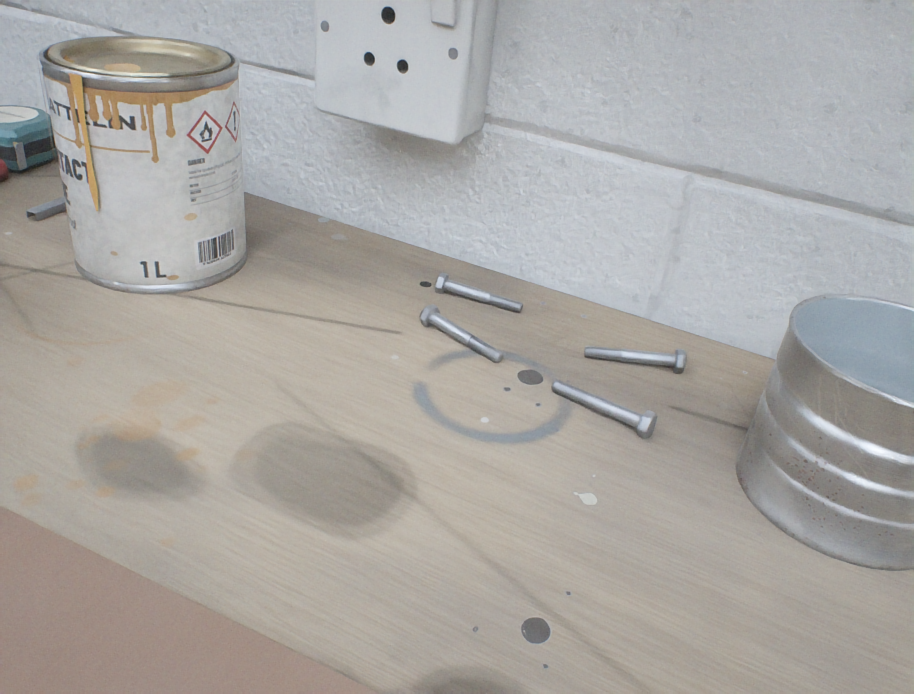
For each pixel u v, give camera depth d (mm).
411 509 341
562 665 281
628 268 525
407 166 571
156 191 446
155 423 373
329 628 284
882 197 435
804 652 297
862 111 421
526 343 476
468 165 547
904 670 295
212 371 415
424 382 428
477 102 506
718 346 499
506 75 505
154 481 339
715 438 412
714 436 413
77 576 288
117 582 287
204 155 453
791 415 341
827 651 299
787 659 294
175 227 462
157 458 352
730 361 484
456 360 451
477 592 306
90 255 472
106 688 251
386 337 464
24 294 463
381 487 351
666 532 346
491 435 393
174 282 479
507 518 343
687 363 476
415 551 321
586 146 503
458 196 562
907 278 447
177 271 477
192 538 314
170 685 254
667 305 523
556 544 333
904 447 308
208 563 304
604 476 375
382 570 310
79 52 465
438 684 269
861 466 320
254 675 261
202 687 255
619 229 516
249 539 317
